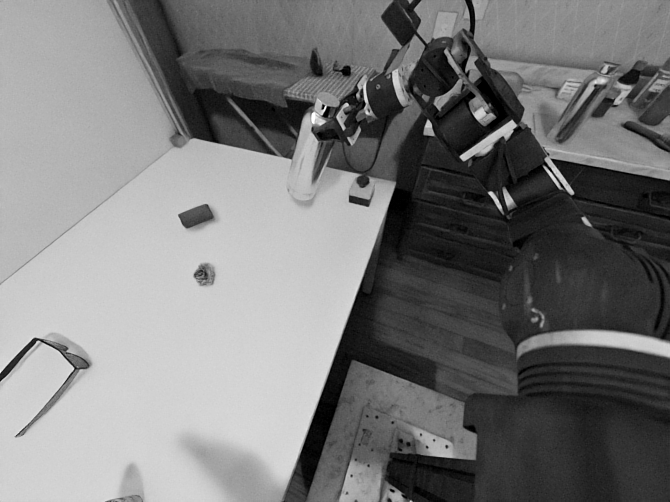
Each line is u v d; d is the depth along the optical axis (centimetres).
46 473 47.3
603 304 17.1
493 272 137.9
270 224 81.8
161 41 154.1
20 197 69.8
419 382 125.0
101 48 77.3
